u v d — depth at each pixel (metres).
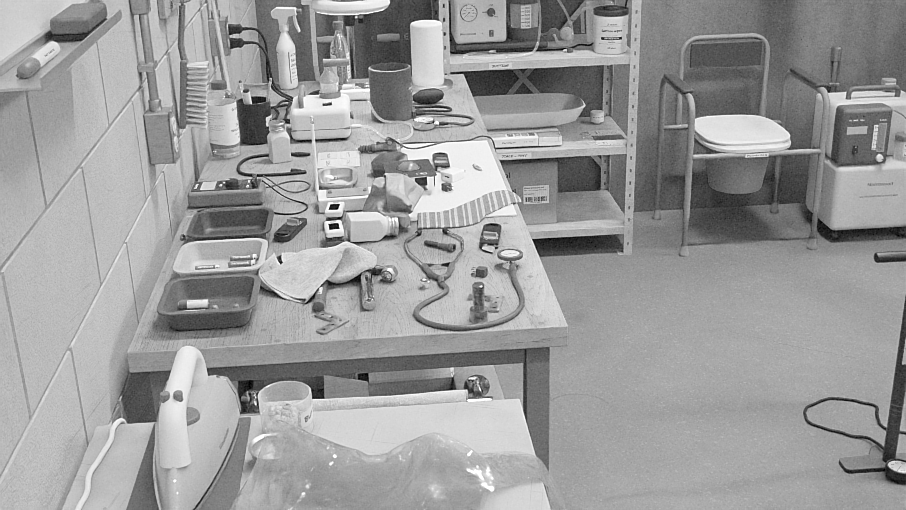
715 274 4.154
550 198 4.327
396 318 1.799
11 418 1.261
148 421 1.983
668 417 3.203
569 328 3.762
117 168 1.852
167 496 1.339
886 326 3.710
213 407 1.479
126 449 1.524
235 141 2.643
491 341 1.757
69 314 1.519
